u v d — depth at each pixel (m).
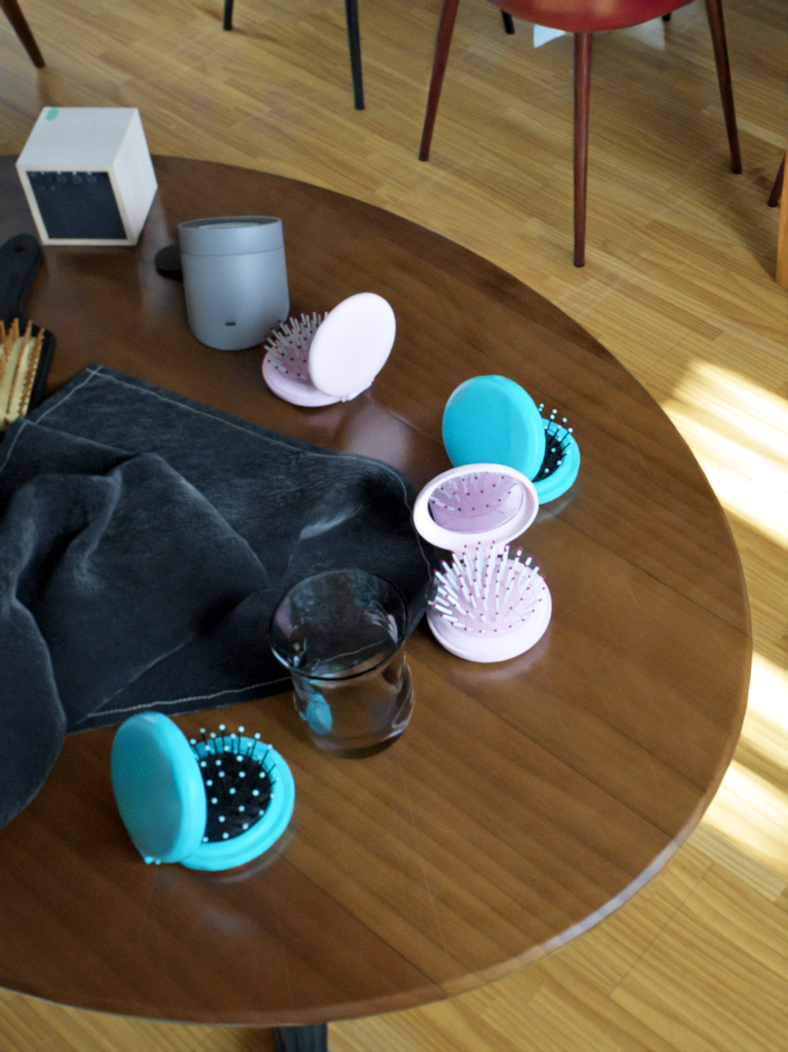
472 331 1.107
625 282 2.342
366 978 0.741
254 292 1.068
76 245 1.152
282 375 1.033
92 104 2.619
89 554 0.870
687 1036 1.473
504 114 2.674
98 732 0.834
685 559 0.957
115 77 2.688
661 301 2.314
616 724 0.862
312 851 0.790
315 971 0.742
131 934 0.749
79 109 1.149
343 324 0.971
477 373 1.073
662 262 2.386
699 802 0.828
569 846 0.802
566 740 0.852
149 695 0.842
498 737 0.850
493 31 2.888
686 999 1.501
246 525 0.923
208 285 1.059
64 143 1.114
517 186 2.513
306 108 2.650
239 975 0.737
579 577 0.941
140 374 1.050
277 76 2.722
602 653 0.898
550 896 0.780
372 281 1.142
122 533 0.889
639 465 1.016
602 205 2.489
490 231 2.417
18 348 1.038
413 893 0.776
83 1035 1.432
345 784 0.821
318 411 1.035
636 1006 1.493
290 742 0.838
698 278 2.361
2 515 0.939
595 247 2.403
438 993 0.741
